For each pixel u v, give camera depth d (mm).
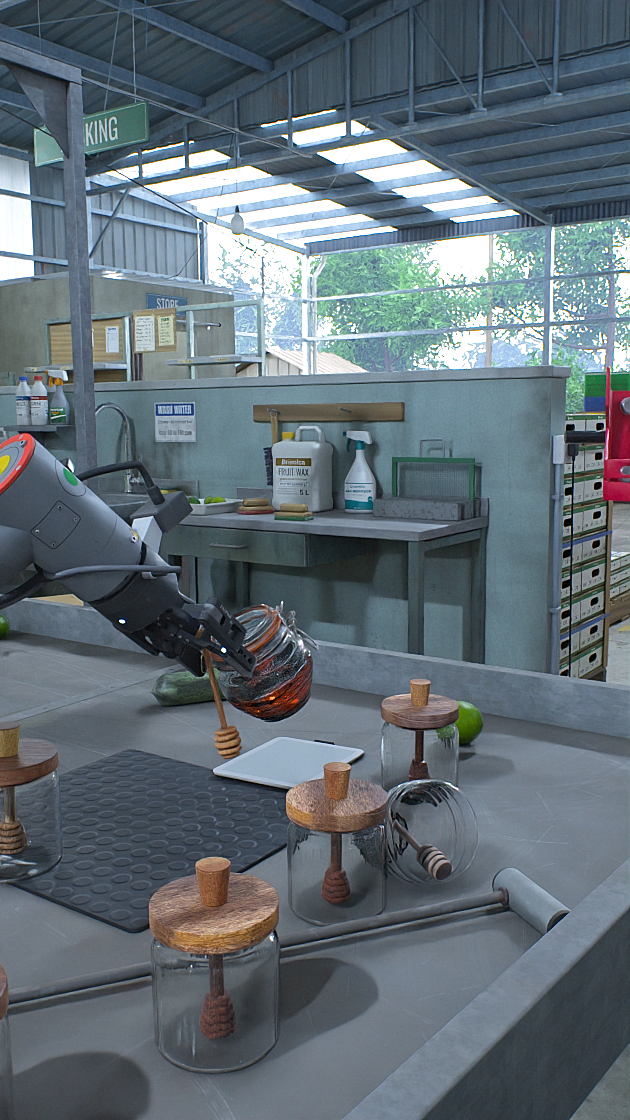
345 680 1694
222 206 14601
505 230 14587
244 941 697
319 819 893
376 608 3458
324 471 3371
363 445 3298
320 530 3003
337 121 10636
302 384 3510
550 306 14258
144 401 3969
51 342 8818
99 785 1255
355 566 3487
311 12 9789
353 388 3402
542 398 3021
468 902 915
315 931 866
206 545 3279
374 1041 746
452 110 10537
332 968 844
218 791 1230
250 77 11127
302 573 3623
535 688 1494
